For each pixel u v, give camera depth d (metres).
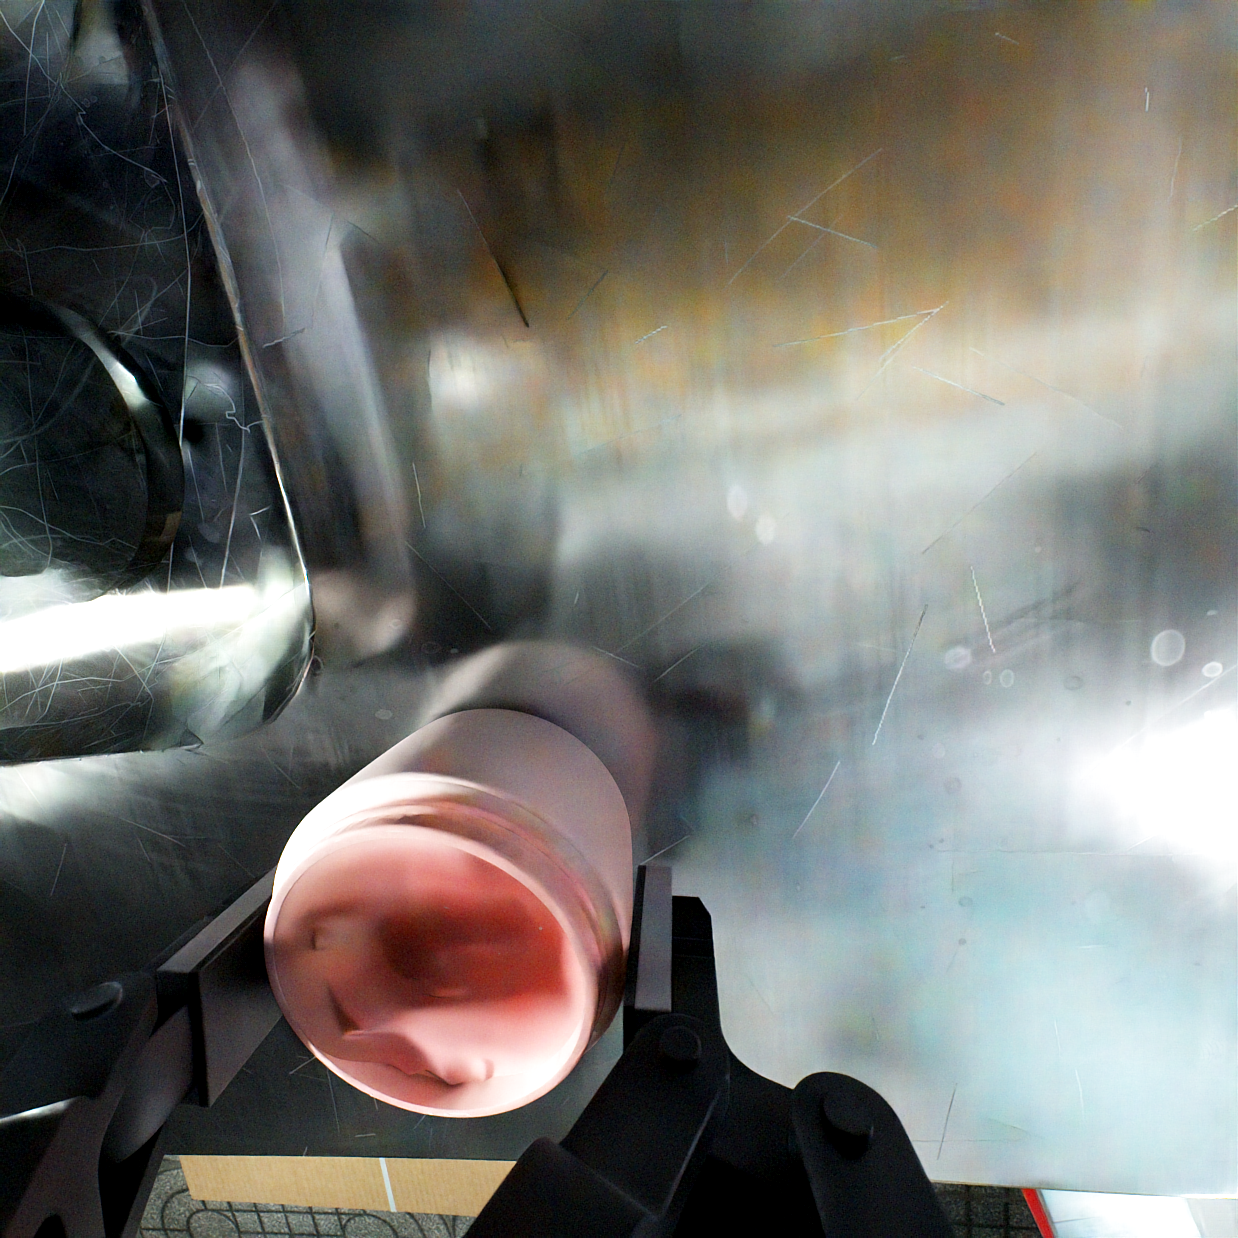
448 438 0.114
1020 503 0.104
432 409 0.113
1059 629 0.109
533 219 0.103
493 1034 0.099
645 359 0.107
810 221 0.098
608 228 0.102
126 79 0.103
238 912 0.101
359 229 0.107
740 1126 0.070
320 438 0.118
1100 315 0.096
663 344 0.106
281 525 0.116
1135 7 0.087
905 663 0.114
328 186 0.106
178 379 0.115
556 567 0.118
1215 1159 0.131
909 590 0.110
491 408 0.112
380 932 0.097
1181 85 0.089
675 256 0.102
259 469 0.116
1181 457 0.100
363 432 0.116
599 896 0.093
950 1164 0.140
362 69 0.101
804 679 0.117
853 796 0.122
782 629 0.115
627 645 0.120
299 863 0.090
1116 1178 0.135
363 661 0.128
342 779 0.136
